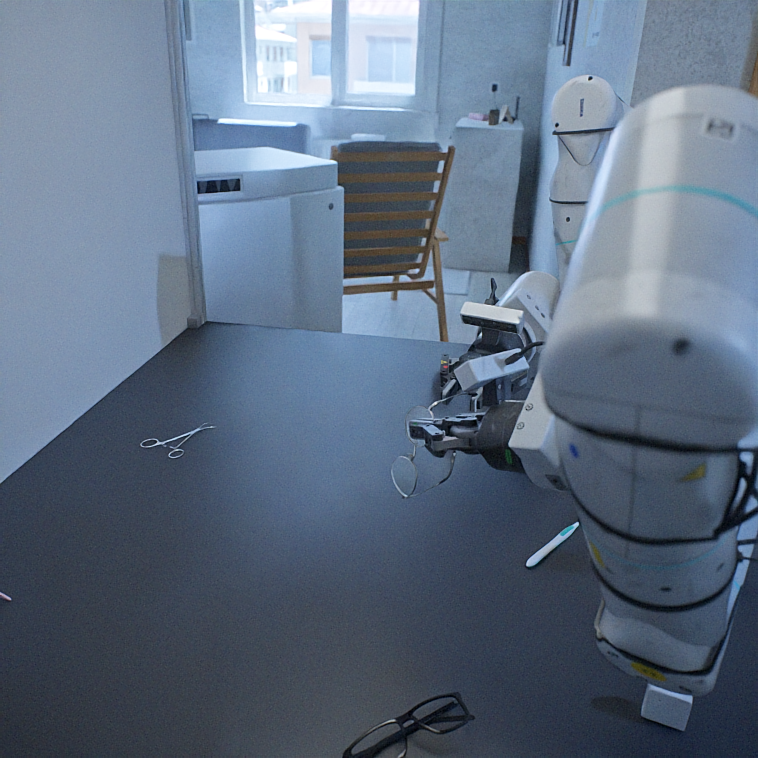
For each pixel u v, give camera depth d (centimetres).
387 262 356.9
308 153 536.0
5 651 79.6
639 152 34.5
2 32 101.2
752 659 82.1
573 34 315.1
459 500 109.9
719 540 44.6
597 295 29.7
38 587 89.2
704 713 75.0
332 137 555.6
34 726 70.9
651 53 157.4
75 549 96.2
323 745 70.1
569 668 80.0
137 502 106.6
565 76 341.1
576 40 303.6
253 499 108.3
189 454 119.8
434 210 339.6
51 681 76.0
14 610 85.4
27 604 86.4
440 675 78.5
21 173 108.2
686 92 35.9
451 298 430.5
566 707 75.1
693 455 32.2
